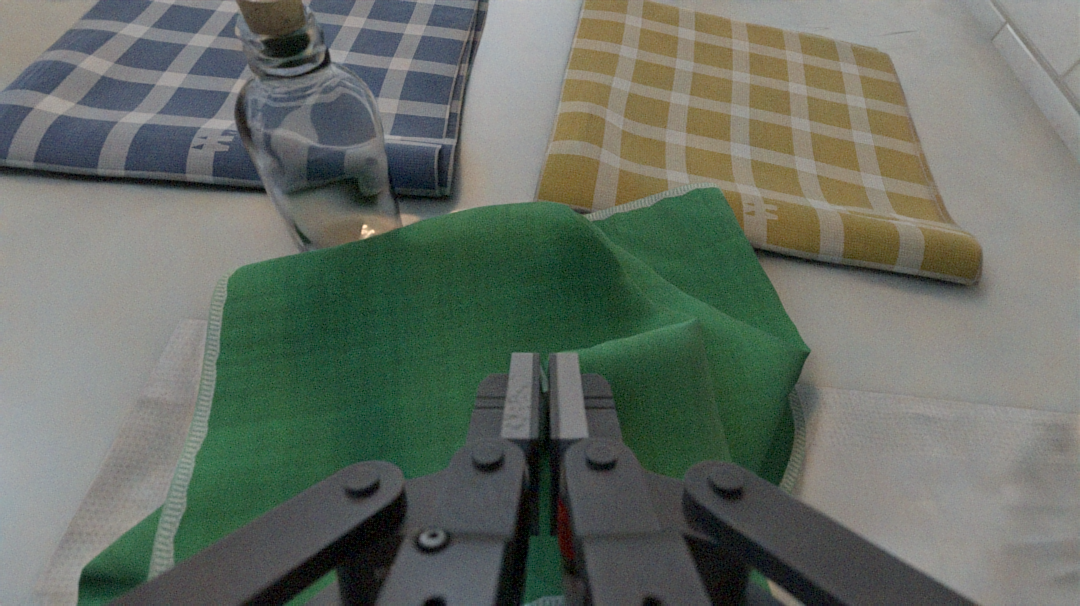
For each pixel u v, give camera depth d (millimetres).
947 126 302
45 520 143
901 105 299
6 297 179
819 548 67
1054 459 187
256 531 69
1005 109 320
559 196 227
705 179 243
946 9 391
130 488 149
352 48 274
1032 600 159
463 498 75
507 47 298
